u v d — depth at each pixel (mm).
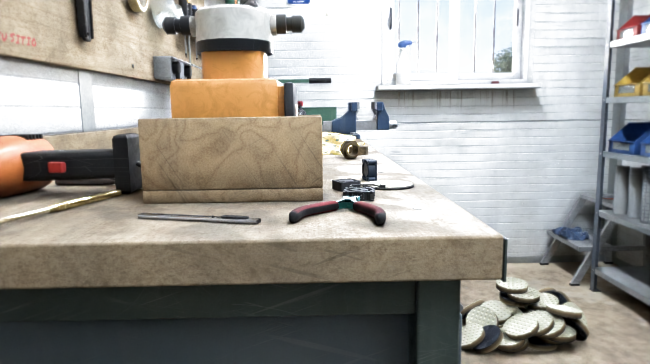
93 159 649
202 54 618
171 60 1465
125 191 660
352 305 453
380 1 2976
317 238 420
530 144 3115
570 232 2918
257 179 586
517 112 3085
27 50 821
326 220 487
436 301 448
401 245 420
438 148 3110
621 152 2470
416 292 451
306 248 419
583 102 3082
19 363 495
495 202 3164
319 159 584
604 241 2760
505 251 422
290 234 434
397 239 419
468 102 3071
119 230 459
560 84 3064
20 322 489
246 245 418
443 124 3089
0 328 490
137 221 496
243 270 421
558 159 3131
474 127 3094
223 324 493
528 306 2280
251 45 607
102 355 496
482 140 3106
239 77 613
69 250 416
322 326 494
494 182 3146
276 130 578
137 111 1378
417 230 441
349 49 3016
